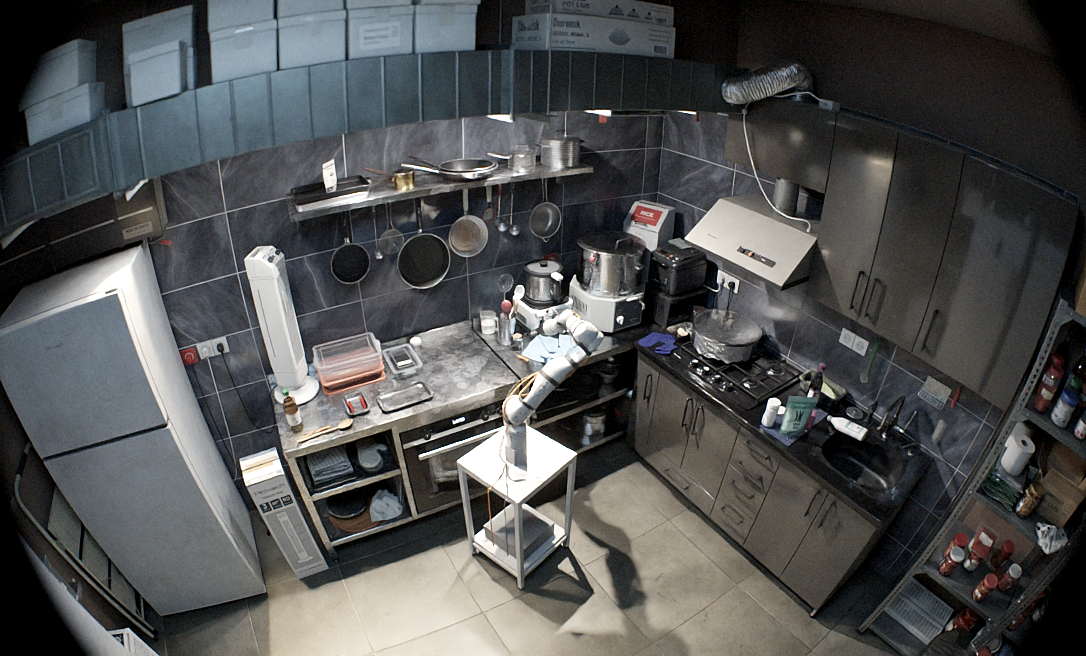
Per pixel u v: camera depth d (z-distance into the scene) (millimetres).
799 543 2143
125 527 1548
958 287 1498
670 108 1935
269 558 2385
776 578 2396
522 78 1564
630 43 1723
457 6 1350
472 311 2972
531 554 2456
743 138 2250
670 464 2935
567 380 3068
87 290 1283
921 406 2013
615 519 2851
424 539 2666
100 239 1505
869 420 2215
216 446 2341
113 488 1469
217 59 1044
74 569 1342
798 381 2569
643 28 1720
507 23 1785
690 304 3203
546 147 2575
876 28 1714
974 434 1748
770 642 2044
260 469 2020
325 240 2325
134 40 927
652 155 3178
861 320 1941
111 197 1471
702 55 2345
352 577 2376
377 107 1365
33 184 811
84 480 1369
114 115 915
